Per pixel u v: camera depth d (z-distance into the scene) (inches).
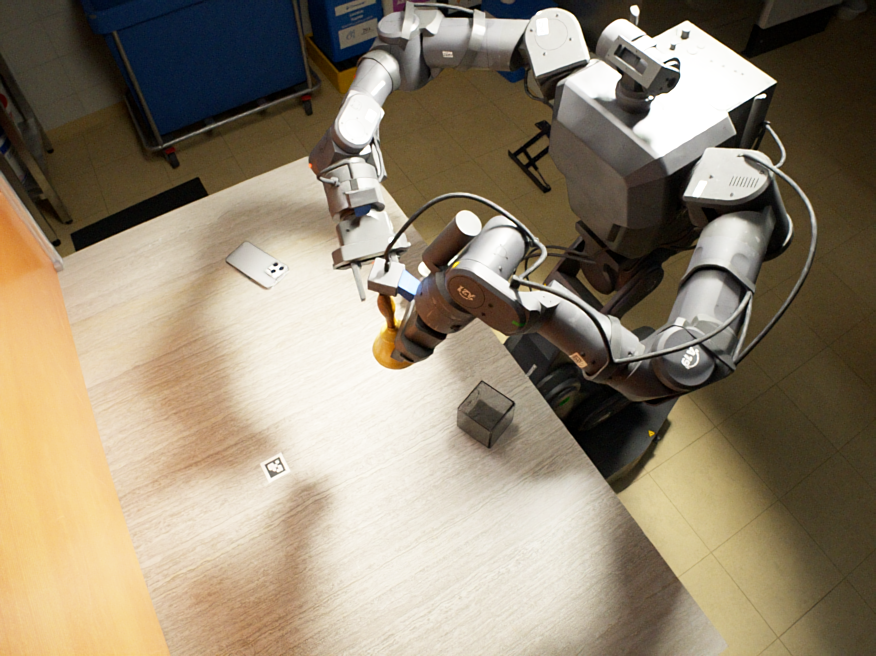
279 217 61.03
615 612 40.64
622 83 35.57
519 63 44.25
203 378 50.98
